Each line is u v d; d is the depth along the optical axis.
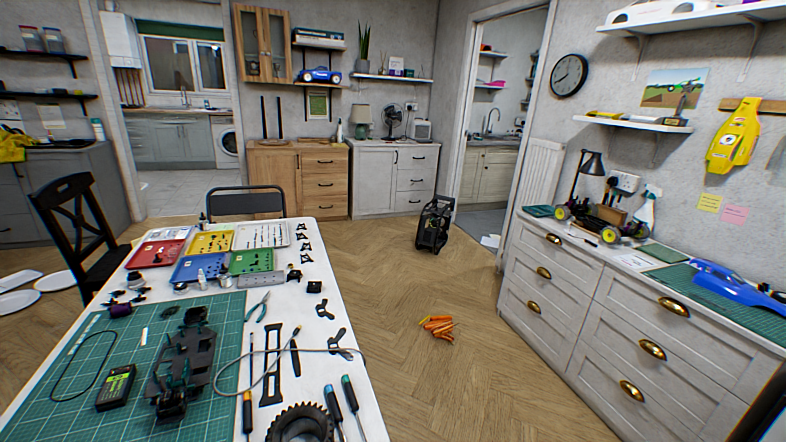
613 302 1.344
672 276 1.220
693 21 1.231
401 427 1.375
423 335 1.907
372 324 1.968
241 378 0.729
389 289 2.323
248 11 2.577
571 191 1.867
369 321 1.991
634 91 1.597
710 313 1.023
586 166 1.600
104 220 1.712
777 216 1.159
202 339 0.782
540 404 1.521
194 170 4.898
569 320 1.562
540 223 1.678
